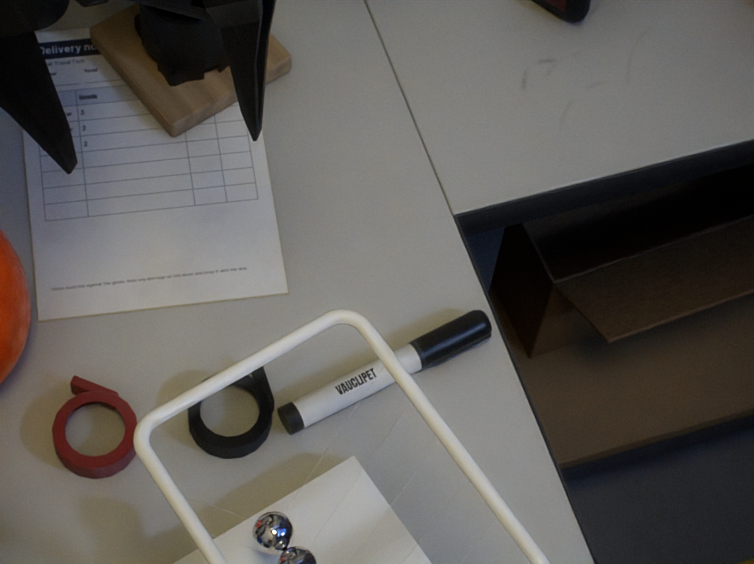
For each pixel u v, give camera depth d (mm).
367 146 1103
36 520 967
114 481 981
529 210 1106
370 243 1068
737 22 1171
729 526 1966
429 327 1042
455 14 1159
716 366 1849
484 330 1027
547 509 990
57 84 1109
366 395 1008
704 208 1938
